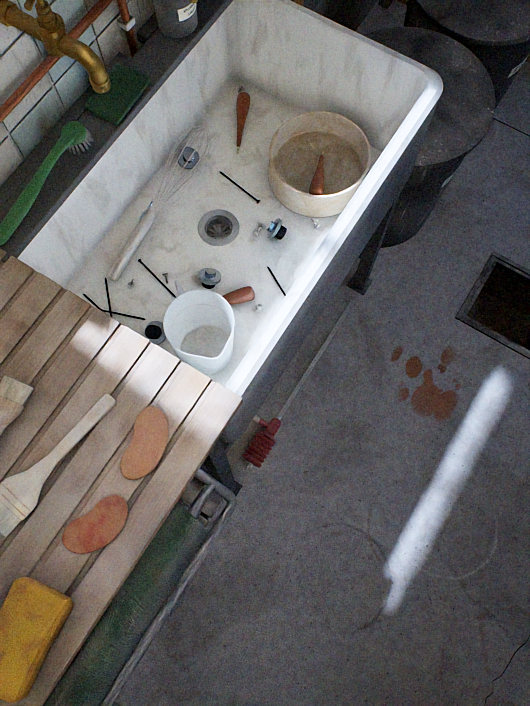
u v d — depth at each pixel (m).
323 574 1.707
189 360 1.126
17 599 0.798
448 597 1.689
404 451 1.813
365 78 1.234
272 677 1.628
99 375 0.942
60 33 0.810
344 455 1.809
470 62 1.621
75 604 0.842
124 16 1.076
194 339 1.251
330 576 1.706
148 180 1.361
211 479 0.982
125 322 1.263
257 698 1.613
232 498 1.011
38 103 1.030
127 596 0.925
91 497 0.886
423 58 1.619
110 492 0.888
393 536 1.738
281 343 1.042
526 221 2.049
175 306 1.133
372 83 1.235
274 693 1.616
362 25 2.305
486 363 1.896
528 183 2.094
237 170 1.375
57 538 0.873
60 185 1.051
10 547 0.865
